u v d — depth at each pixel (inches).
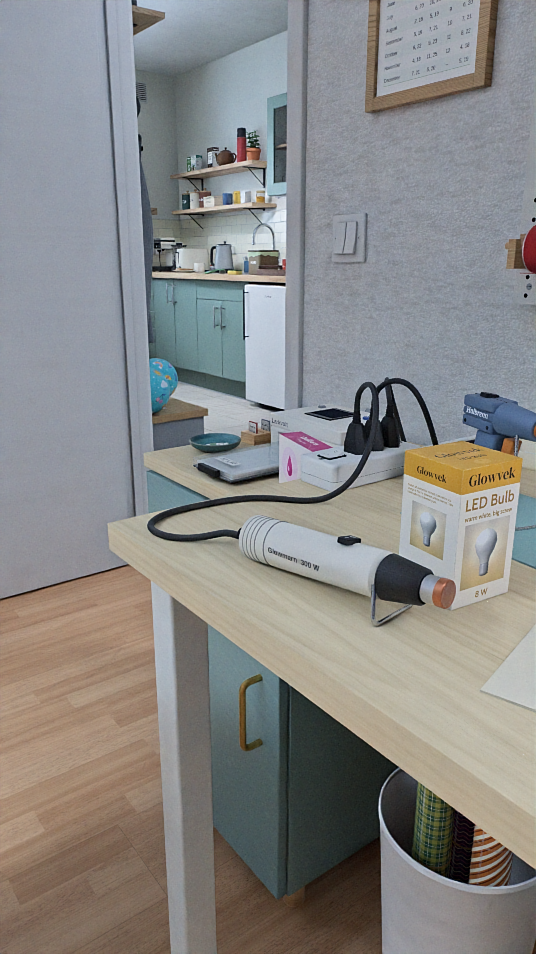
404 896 33.39
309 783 41.46
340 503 30.88
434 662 18.69
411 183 45.95
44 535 86.50
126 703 65.54
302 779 40.97
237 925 43.68
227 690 42.83
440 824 33.57
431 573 20.10
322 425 42.96
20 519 84.16
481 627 20.46
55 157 76.66
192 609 23.78
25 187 75.56
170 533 26.78
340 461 32.53
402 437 39.19
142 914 44.42
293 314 57.21
